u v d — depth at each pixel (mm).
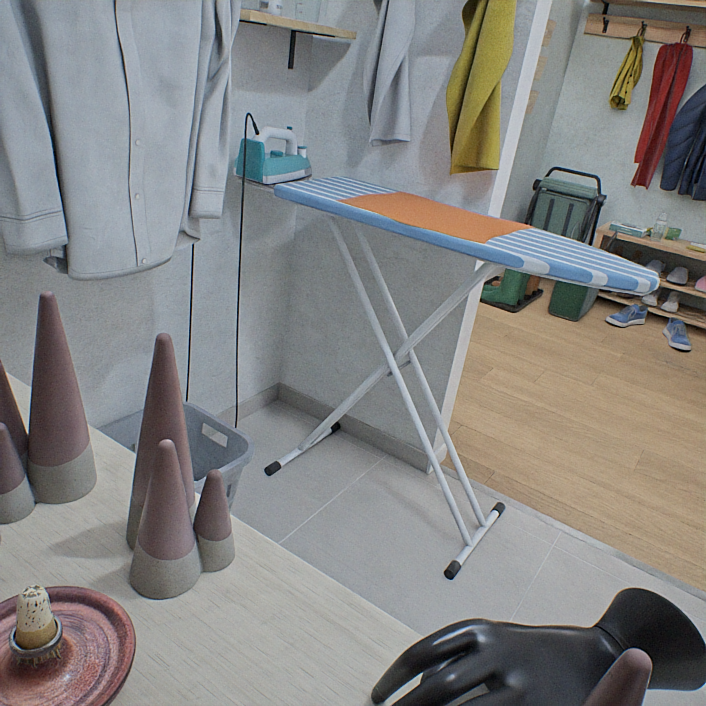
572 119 3987
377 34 1621
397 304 1935
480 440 2286
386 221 1450
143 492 390
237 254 1880
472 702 282
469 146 1635
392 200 1634
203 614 372
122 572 391
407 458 2081
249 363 2128
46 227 1014
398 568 1657
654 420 2620
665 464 2317
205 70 1178
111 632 343
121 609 349
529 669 313
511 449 2261
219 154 1289
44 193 993
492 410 2501
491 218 1606
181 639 354
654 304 3777
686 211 3788
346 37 1689
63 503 438
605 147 3930
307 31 1629
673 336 3437
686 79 3522
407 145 1757
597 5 3723
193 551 384
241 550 422
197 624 365
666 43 3590
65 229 1046
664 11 3550
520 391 2687
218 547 397
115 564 396
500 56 1453
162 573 371
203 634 359
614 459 2298
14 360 1387
